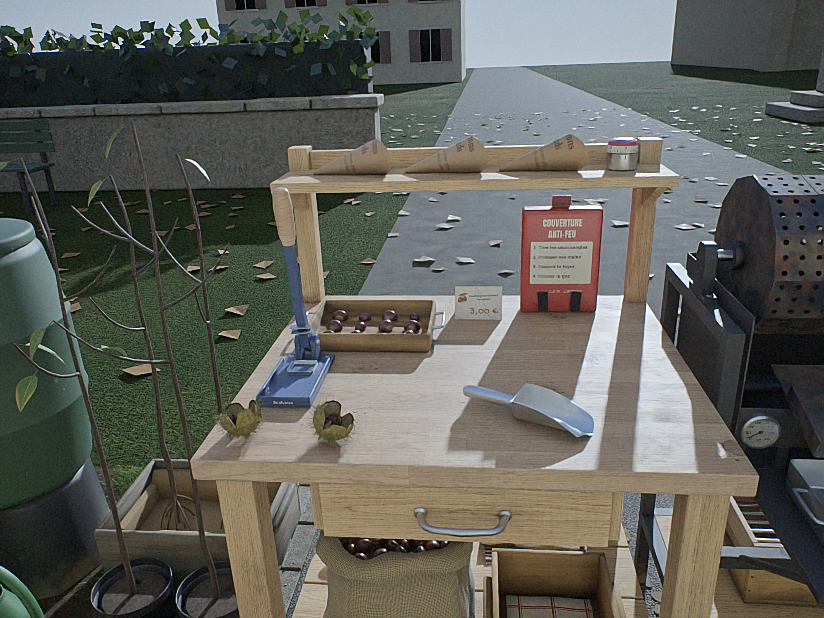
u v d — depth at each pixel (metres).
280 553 1.870
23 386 1.205
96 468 2.370
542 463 0.944
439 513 0.990
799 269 1.093
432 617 1.234
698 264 1.259
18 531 1.729
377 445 1.003
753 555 1.265
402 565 1.165
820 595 0.916
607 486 0.929
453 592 1.236
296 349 1.259
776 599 1.393
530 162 1.352
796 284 1.100
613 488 0.929
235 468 0.982
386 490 0.984
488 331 1.396
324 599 1.473
